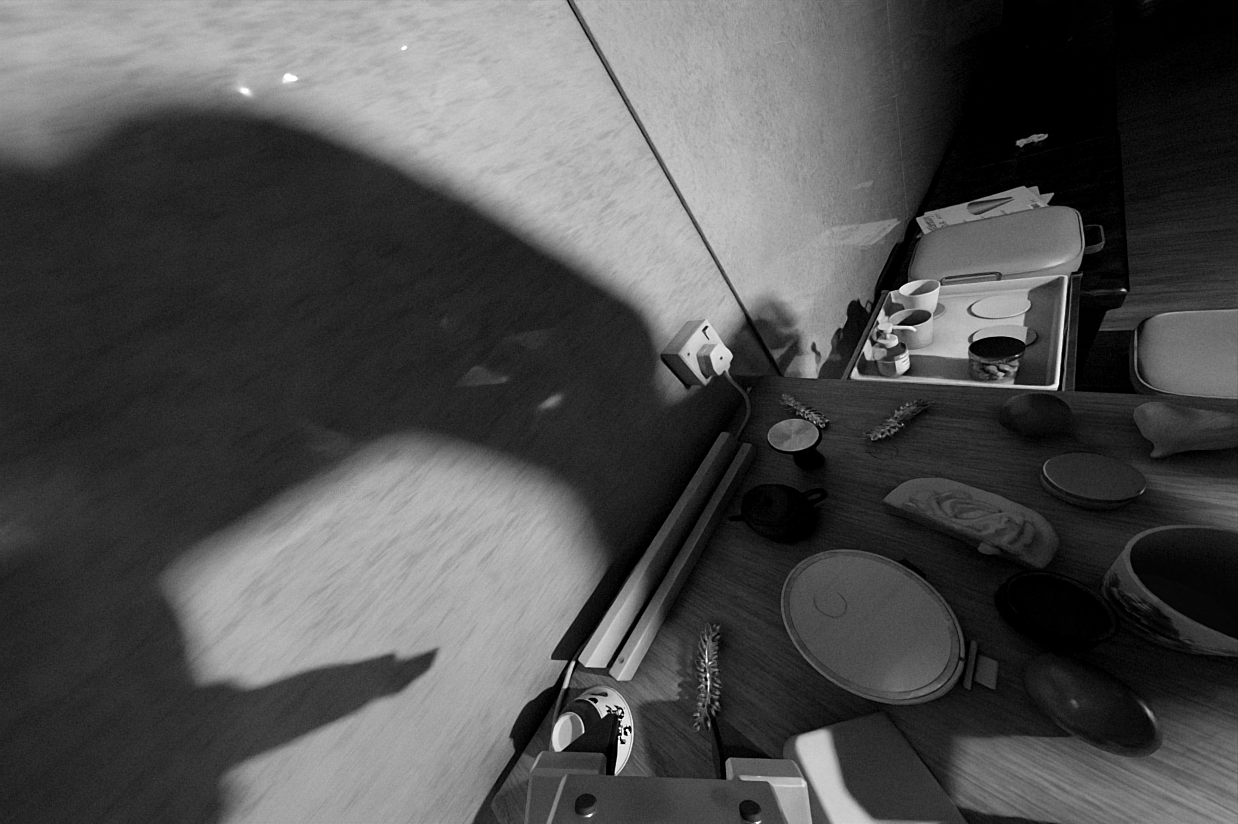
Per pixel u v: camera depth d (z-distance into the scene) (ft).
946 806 0.834
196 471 0.721
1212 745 0.761
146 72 0.625
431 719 1.115
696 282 1.750
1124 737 0.733
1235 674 0.807
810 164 2.384
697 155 1.600
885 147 3.443
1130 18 9.040
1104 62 5.220
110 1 0.593
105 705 0.679
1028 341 2.289
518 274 1.129
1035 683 0.839
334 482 0.876
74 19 0.573
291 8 0.731
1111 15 6.374
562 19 1.124
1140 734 0.730
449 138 0.953
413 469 0.992
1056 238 2.854
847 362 3.463
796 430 1.476
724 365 1.671
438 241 0.965
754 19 1.764
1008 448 1.332
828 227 2.727
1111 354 3.539
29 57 0.552
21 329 0.575
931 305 2.733
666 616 1.441
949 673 0.913
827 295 2.887
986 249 3.150
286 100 0.742
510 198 1.082
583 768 0.404
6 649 0.601
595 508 1.478
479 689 1.216
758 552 1.462
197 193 0.679
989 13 6.783
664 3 1.363
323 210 0.802
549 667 1.415
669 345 1.647
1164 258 4.016
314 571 0.871
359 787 0.999
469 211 1.009
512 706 1.317
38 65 0.558
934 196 4.658
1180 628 0.709
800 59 2.121
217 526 0.750
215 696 0.780
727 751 0.447
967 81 6.068
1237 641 0.623
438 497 1.047
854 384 1.855
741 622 1.310
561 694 1.386
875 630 1.036
